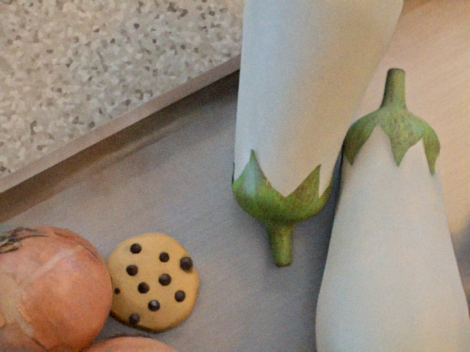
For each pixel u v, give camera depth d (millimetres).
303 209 500
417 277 468
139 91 570
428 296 466
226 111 550
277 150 489
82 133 566
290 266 541
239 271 540
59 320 463
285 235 516
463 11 561
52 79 569
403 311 461
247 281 540
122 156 545
